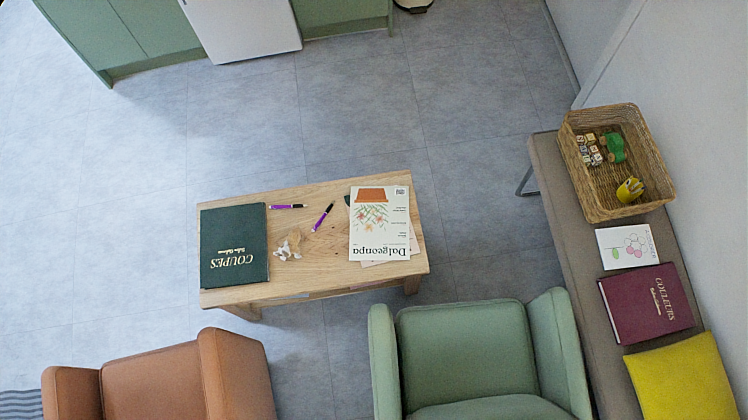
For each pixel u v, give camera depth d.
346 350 1.764
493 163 1.991
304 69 2.140
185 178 1.979
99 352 1.761
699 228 1.350
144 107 2.093
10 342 1.769
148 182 1.976
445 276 1.847
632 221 1.442
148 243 1.893
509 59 2.154
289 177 1.975
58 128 2.073
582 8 1.909
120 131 2.057
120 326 1.791
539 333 1.314
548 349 1.247
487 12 2.243
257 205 1.445
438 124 2.048
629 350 1.319
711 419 1.164
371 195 1.468
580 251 1.408
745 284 1.181
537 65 2.145
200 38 1.915
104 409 1.308
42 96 2.136
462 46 2.176
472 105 2.077
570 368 1.157
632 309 1.323
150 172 1.990
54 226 1.921
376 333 1.185
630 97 1.594
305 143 2.023
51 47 2.237
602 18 1.770
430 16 2.233
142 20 1.774
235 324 1.794
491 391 1.302
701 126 1.252
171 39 1.921
